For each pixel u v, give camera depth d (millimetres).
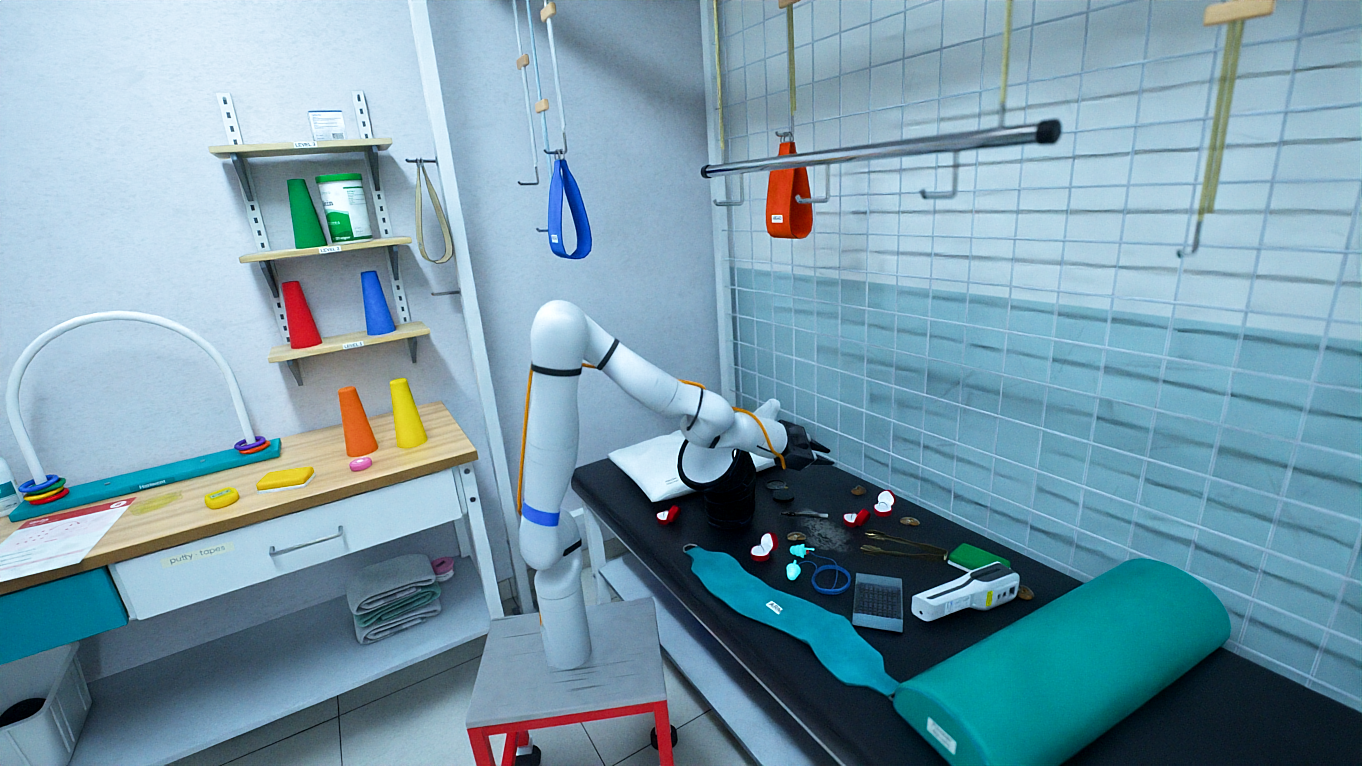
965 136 755
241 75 1429
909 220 1506
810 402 1999
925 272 1500
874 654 1032
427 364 1826
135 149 1357
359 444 1466
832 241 1750
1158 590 985
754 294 2131
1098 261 1151
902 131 1394
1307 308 902
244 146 1329
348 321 1684
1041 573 1205
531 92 1799
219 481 1389
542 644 1264
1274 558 1006
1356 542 863
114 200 1358
